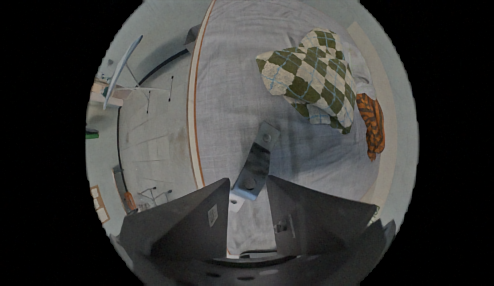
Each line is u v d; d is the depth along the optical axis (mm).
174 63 904
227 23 104
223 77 112
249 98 115
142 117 910
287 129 119
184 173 1000
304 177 124
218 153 116
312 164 123
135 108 877
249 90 114
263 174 88
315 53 97
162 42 478
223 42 108
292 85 90
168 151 975
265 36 110
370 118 93
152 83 890
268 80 98
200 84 110
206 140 115
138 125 908
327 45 84
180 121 968
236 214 122
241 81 113
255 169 88
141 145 933
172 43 604
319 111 109
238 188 86
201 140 114
